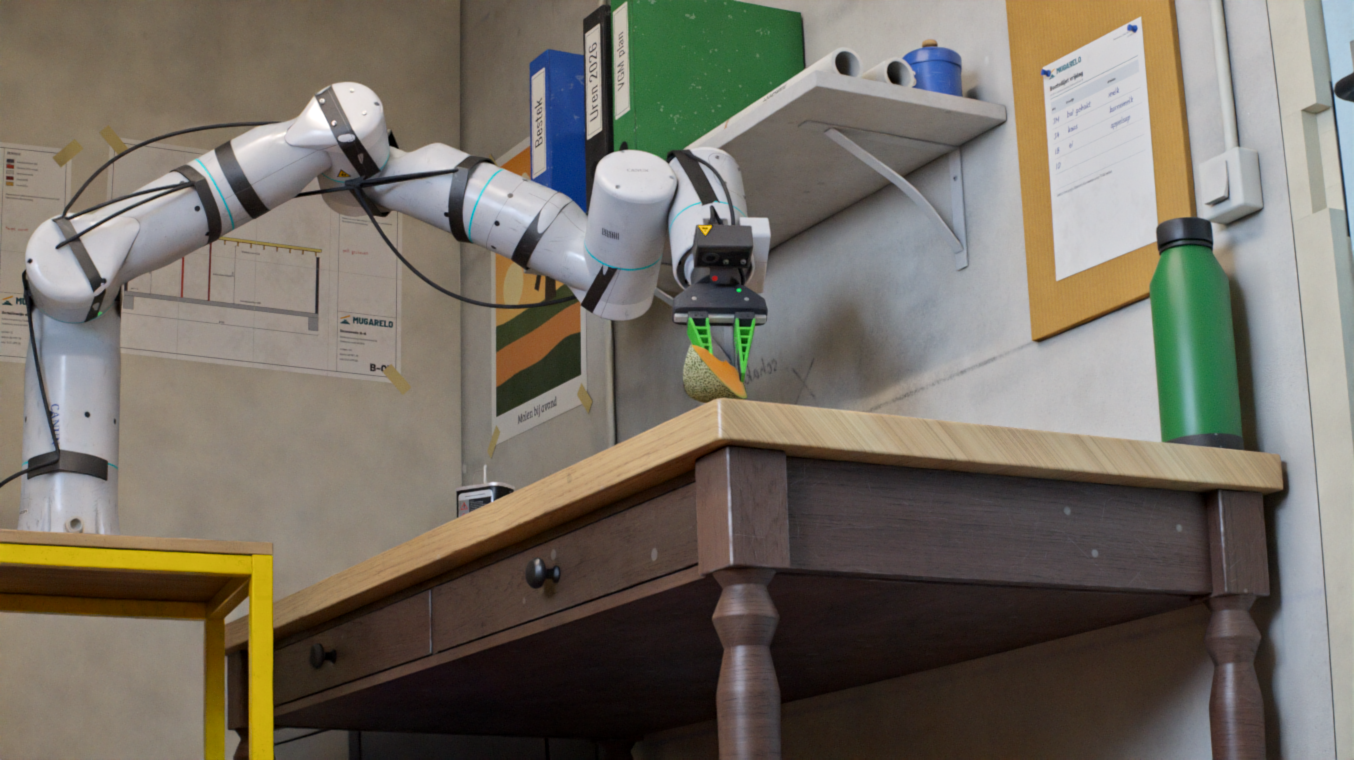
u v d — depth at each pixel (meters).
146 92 4.424
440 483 4.526
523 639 2.640
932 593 2.409
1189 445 2.457
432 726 3.497
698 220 2.876
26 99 4.305
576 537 2.521
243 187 2.970
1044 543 2.386
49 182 4.289
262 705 2.770
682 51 3.436
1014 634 2.724
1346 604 2.423
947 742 3.048
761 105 3.045
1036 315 2.948
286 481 4.378
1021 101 3.017
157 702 4.159
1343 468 2.449
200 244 2.987
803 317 3.476
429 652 2.852
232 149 2.979
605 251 2.959
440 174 3.030
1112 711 2.755
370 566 2.947
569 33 4.303
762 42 3.505
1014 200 3.033
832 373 3.390
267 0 4.590
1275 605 2.522
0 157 4.254
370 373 4.509
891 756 3.160
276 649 3.368
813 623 2.583
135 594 3.080
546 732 3.610
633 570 2.398
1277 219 2.579
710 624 2.567
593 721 3.475
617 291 2.994
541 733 3.623
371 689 3.053
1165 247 2.591
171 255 2.965
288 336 4.447
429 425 4.544
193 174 2.961
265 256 4.462
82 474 2.897
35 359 2.915
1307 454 2.502
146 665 4.166
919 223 3.225
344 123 2.987
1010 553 2.363
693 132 3.412
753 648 2.185
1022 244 3.009
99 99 4.375
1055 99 2.950
